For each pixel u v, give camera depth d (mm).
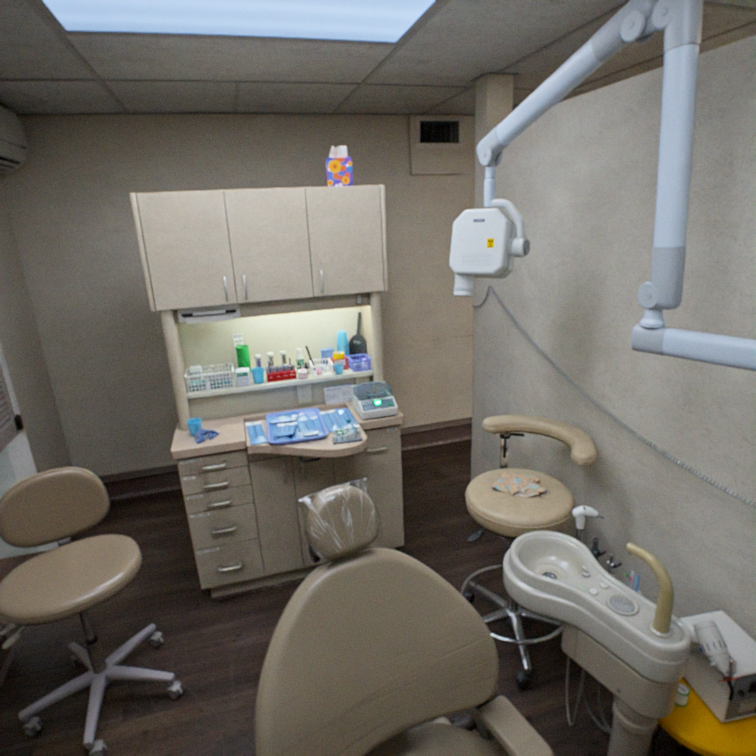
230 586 2491
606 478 1966
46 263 2978
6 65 1923
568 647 1446
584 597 1357
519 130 1591
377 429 2421
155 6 1493
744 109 1259
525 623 2265
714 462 1485
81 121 2828
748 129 1257
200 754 1750
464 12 1663
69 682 1904
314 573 1189
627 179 1668
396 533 2626
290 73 2280
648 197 1595
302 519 2443
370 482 2493
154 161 2991
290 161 3209
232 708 1920
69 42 1726
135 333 3234
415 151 3387
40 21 1543
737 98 1272
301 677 1093
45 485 1855
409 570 1259
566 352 2111
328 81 2446
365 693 1143
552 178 2048
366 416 2369
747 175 1277
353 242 2314
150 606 2464
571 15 1717
